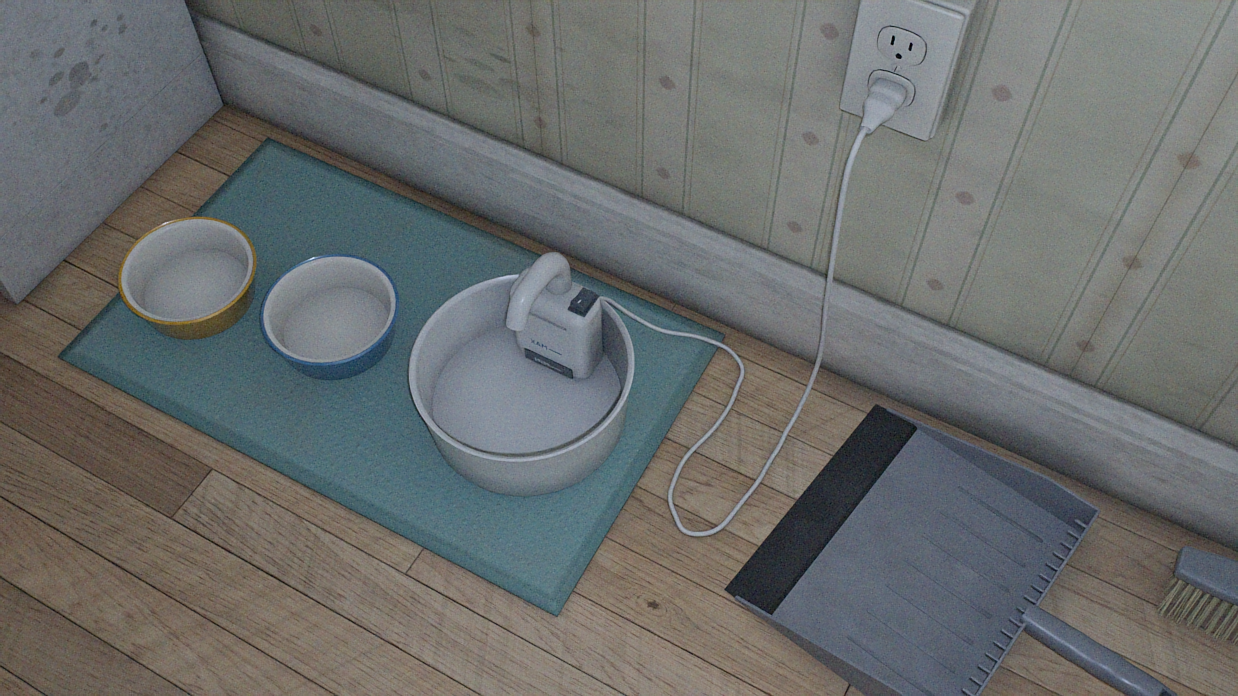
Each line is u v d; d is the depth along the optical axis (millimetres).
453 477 1112
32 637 1031
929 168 937
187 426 1147
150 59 1252
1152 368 977
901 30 816
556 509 1093
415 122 1226
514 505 1096
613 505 1095
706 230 1126
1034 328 1011
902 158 943
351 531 1086
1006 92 848
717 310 1198
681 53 979
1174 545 1076
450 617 1041
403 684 1008
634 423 1143
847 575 1057
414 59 1165
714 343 1188
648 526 1088
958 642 1023
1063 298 968
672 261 1174
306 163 1328
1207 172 814
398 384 1170
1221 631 1026
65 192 1223
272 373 1177
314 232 1276
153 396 1161
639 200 1145
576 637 1030
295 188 1308
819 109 948
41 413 1156
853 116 936
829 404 1159
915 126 875
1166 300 916
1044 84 827
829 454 1131
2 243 1177
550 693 1003
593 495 1100
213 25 1288
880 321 1089
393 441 1134
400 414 1151
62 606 1047
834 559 1065
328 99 1268
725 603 1047
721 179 1070
